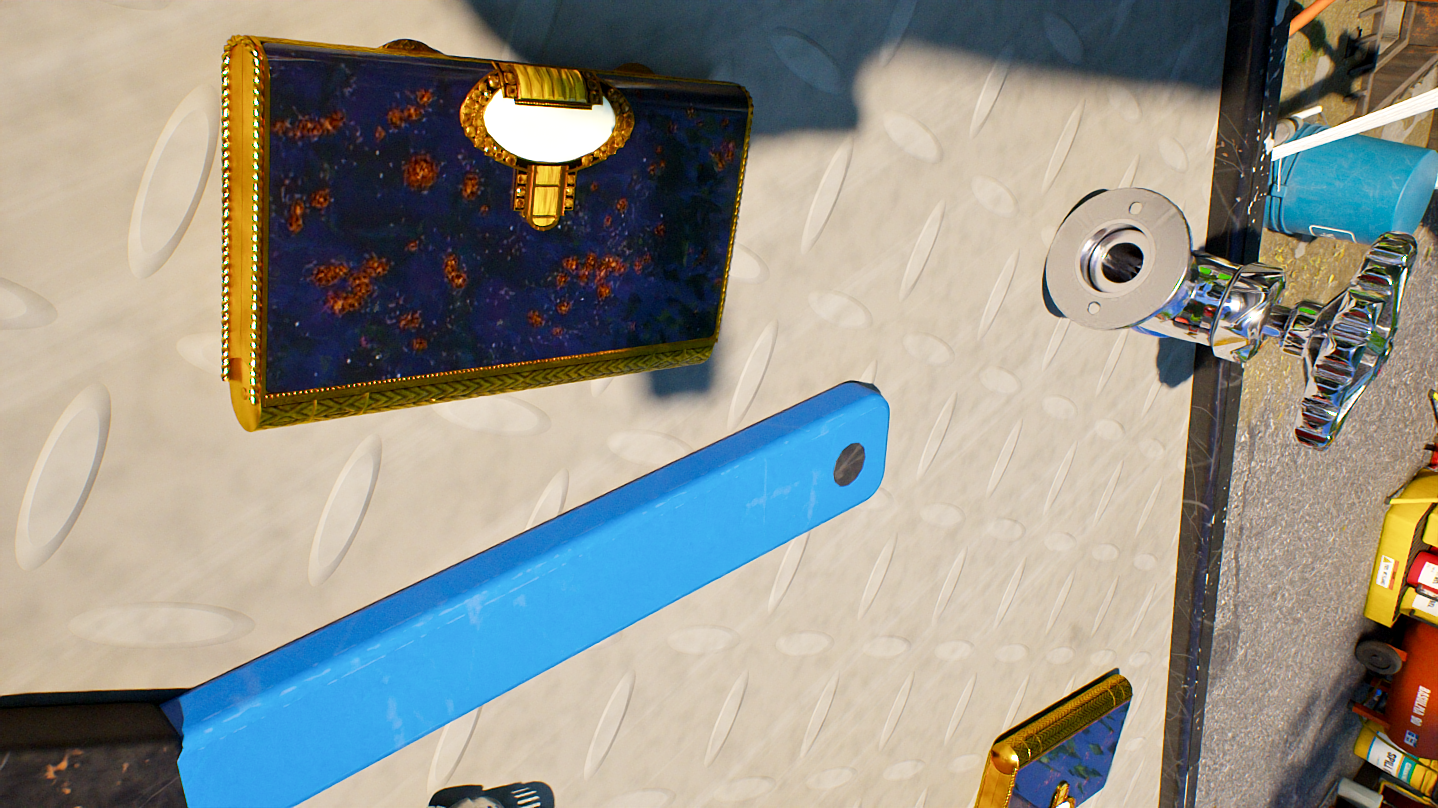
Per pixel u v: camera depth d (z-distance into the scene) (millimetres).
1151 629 518
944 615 371
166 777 175
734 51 223
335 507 195
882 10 250
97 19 146
